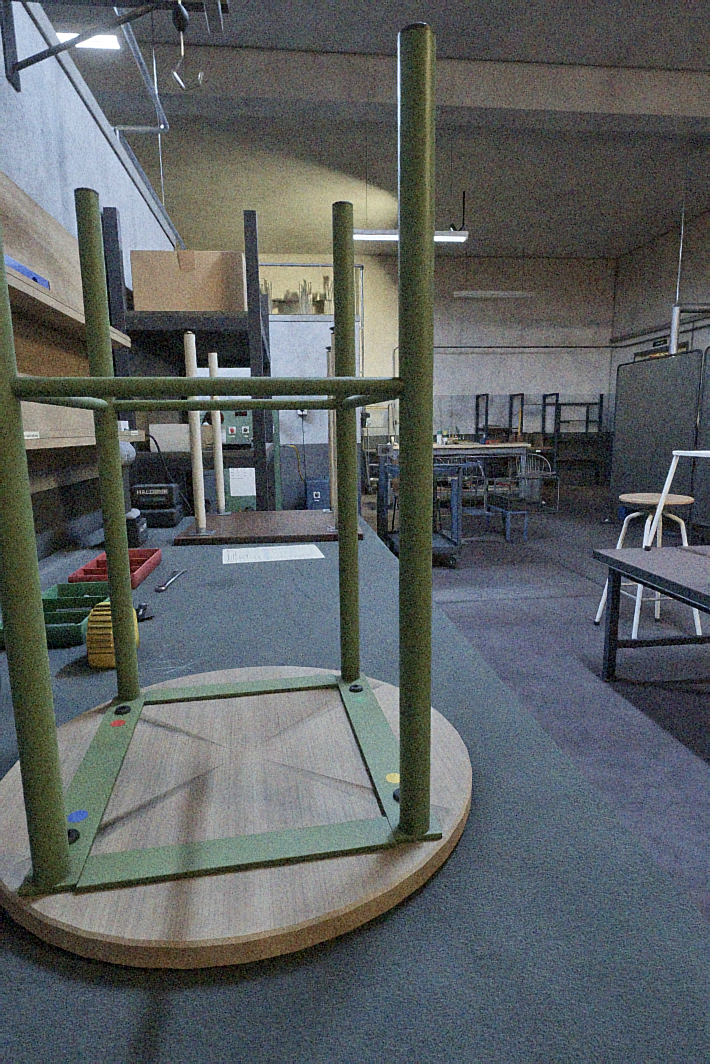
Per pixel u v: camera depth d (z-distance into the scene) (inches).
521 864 14.44
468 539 238.41
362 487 433.76
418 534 12.97
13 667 11.94
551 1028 10.50
